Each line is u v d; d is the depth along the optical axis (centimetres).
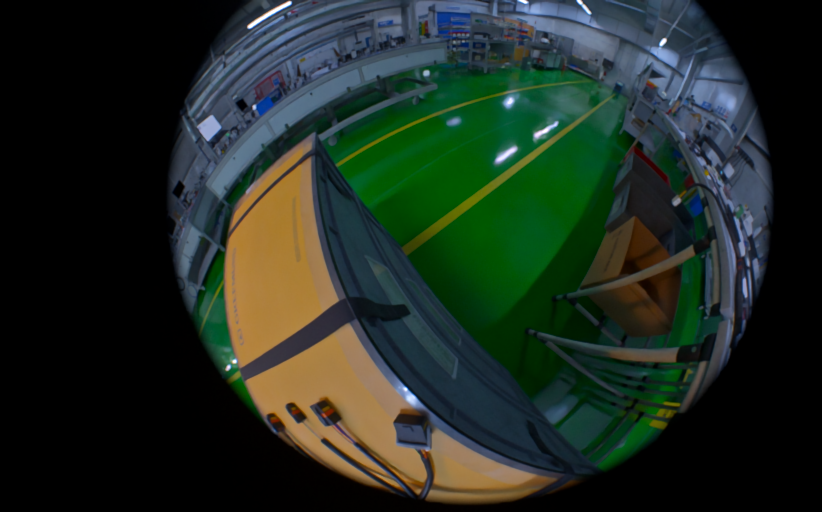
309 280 12.6
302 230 16.0
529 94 259.8
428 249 98.6
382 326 14.7
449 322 56.5
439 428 5.3
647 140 178.9
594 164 152.2
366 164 141.4
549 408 38.6
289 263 13.1
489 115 195.7
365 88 307.0
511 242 102.5
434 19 538.3
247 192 19.5
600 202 122.5
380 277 28.9
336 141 164.7
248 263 10.7
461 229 107.1
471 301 81.9
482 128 176.0
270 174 23.0
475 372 25.0
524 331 71.4
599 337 62.5
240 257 10.4
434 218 111.0
